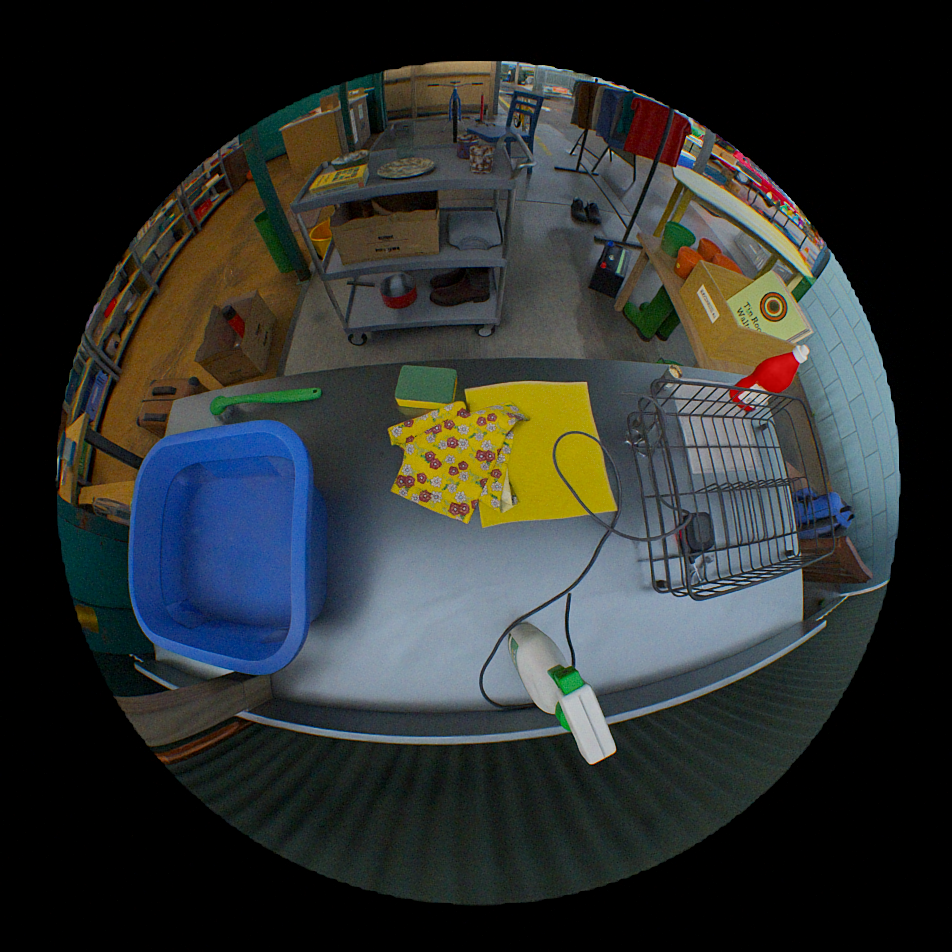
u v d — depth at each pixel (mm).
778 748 375
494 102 2679
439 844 394
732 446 526
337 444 526
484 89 2351
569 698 197
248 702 342
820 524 703
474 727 368
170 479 406
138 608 296
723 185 2932
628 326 1674
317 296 1684
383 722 379
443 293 1432
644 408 512
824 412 1489
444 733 352
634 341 1645
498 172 812
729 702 793
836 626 871
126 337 1532
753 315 959
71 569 266
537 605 468
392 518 497
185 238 1916
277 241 1485
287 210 2027
